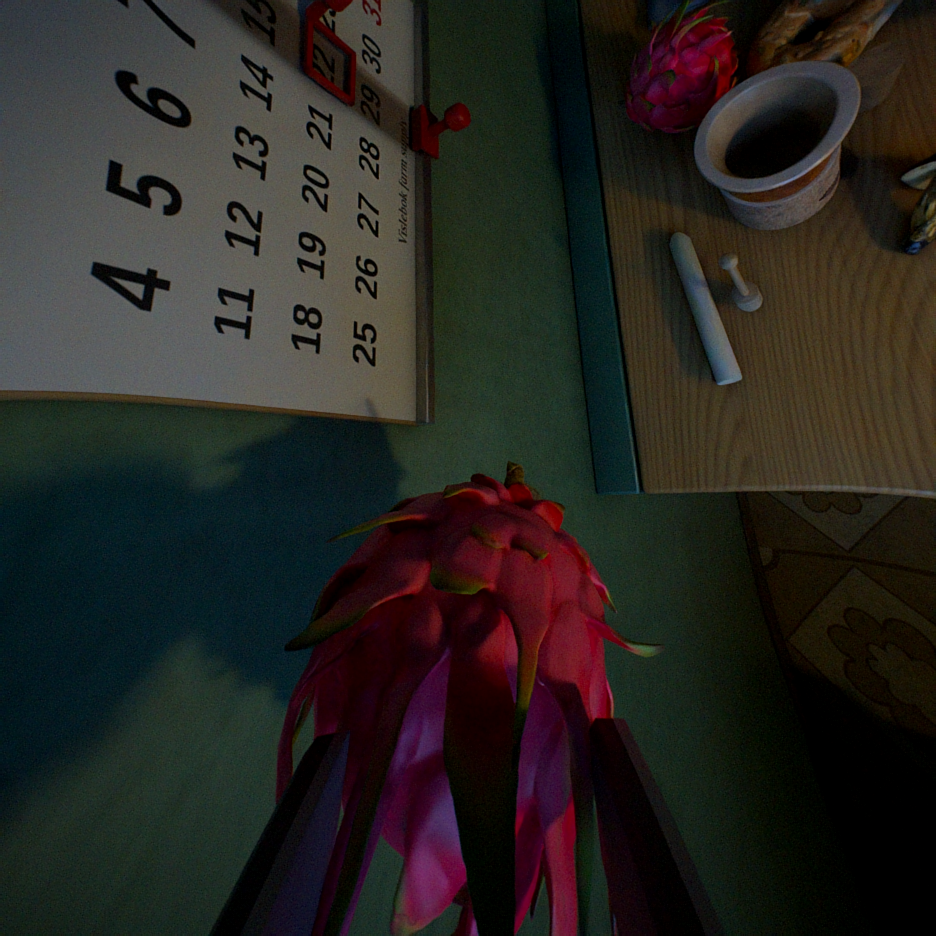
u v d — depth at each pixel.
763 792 0.668
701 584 0.703
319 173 0.267
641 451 0.467
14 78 0.179
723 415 0.434
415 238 0.323
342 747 0.119
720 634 0.719
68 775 0.167
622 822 0.103
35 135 0.176
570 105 0.605
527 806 0.129
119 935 0.178
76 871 0.170
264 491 0.213
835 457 0.386
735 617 0.807
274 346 0.223
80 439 0.170
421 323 0.302
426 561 0.147
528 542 0.148
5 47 0.181
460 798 0.104
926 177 0.389
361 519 0.251
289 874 0.098
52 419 0.167
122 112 0.196
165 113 0.207
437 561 0.141
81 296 0.171
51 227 0.171
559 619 0.142
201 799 0.187
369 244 0.287
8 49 0.181
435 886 0.123
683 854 0.097
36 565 0.162
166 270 0.193
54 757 0.165
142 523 0.178
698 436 0.442
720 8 0.522
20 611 0.160
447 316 0.346
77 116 0.185
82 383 0.167
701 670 0.618
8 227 0.165
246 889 0.097
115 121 0.193
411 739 0.124
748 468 0.415
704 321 0.441
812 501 1.042
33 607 0.161
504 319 0.410
